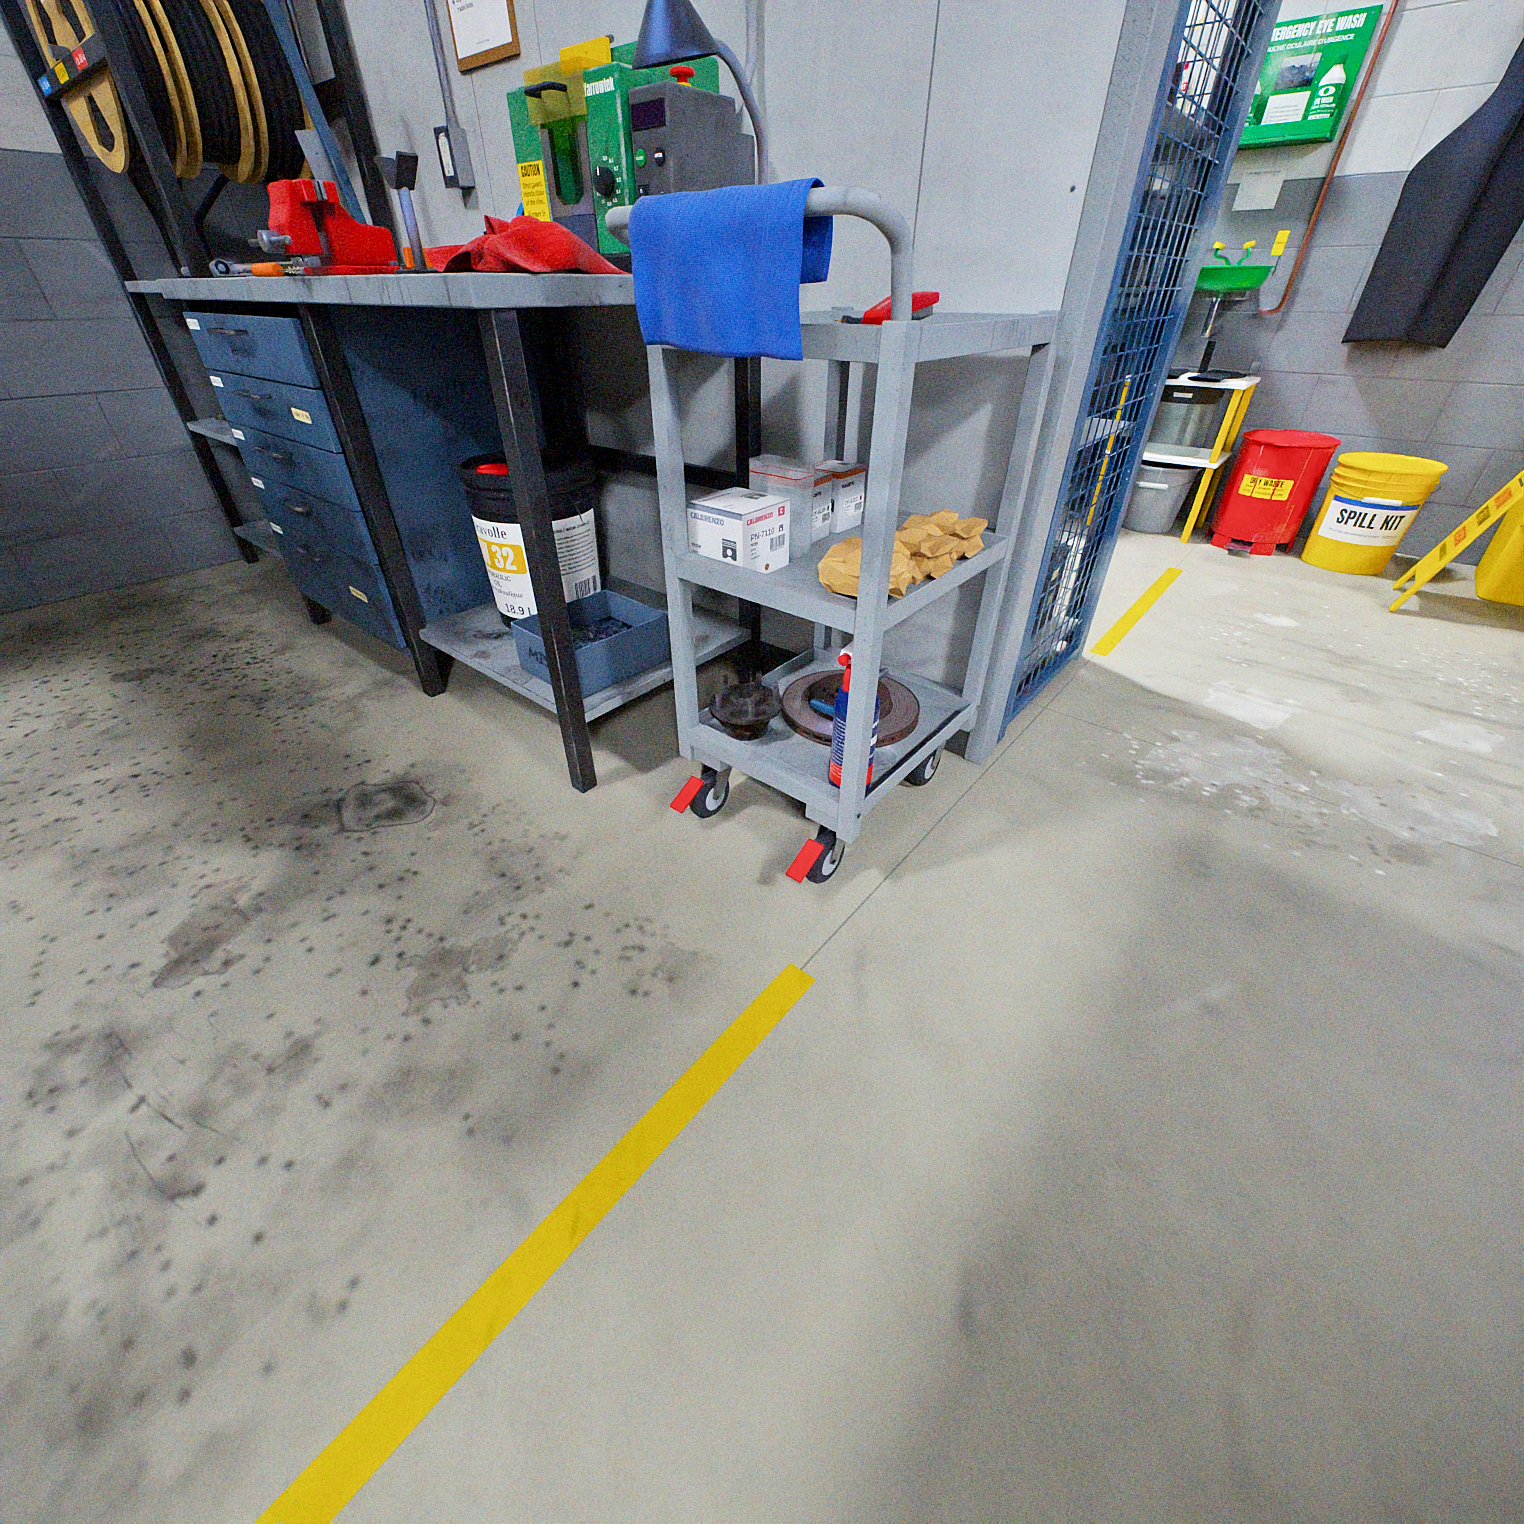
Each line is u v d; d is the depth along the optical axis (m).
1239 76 1.232
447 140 1.650
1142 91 0.890
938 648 1.443
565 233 0.981
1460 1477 0.606
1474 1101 0.885
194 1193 0.796
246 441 1.745
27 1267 0.736
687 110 1.047
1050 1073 0.916
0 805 1.391
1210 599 2.298
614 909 1.158
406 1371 0.665
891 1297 0.714
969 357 1.151
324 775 1.476
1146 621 2.148
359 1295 0.715
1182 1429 0.631
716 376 1.502
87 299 2.093
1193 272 1.392
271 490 1.788
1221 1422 0.635
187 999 1.013
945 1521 0.584
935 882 1.210
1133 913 1.150
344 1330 0.692
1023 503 1.140
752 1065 0.926
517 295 0.939
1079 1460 0.615
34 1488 0.601
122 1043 0.954
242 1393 0.652
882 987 1.029
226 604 2.269
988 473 1.216
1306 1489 0.600
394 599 1.617
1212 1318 0.699
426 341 1.462
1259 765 1.504
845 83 1.091
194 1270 0.734
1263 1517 0.586
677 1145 0.840
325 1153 0.833
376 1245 0.753
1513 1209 0.781
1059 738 1.594
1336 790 1.429
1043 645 1.734
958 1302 0.710
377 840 1.303
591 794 1.420
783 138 1.189
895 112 1.064
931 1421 0.636
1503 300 2.252
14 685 1.810
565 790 1.431
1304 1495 0.597
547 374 1.860
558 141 1.203
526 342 1.628
